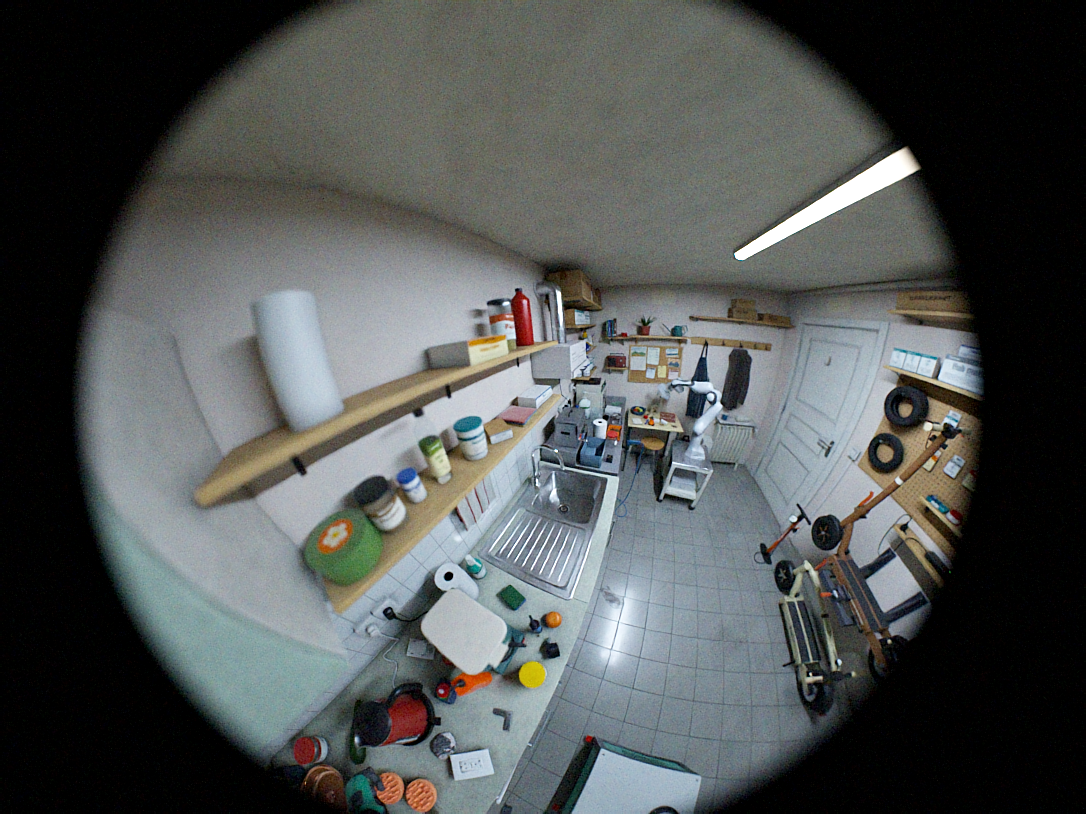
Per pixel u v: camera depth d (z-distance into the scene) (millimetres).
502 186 387
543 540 832
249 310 150
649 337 1856
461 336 700
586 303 1485
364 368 405
